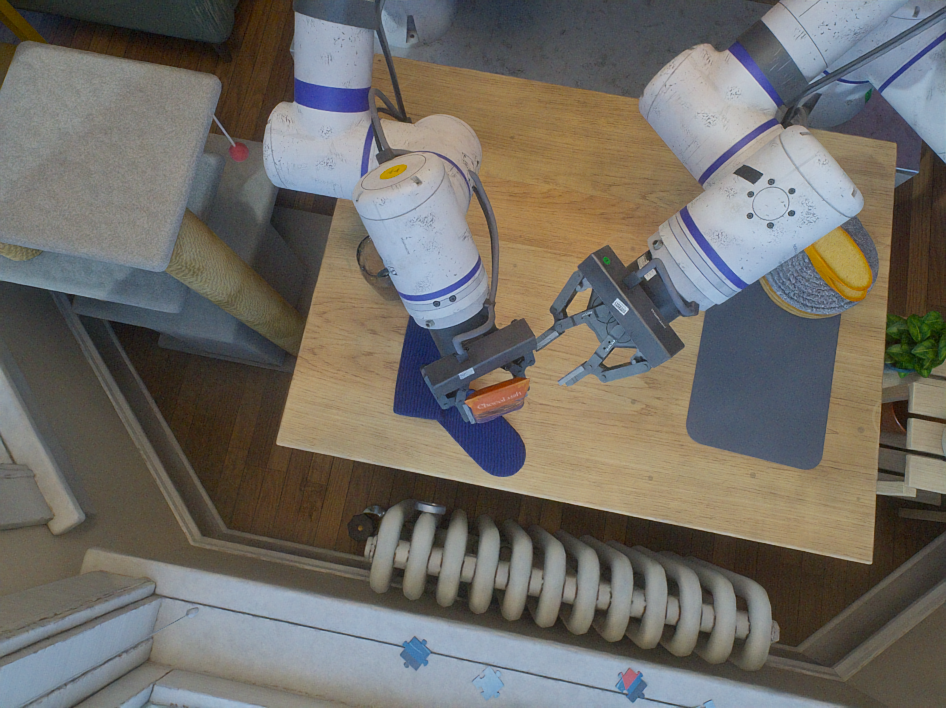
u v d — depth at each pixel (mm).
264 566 1397
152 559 1044
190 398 1741
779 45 646
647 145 1091
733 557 1656
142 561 1035
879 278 1042
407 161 650
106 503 1253
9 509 960
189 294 1355
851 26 627
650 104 721
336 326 1025
